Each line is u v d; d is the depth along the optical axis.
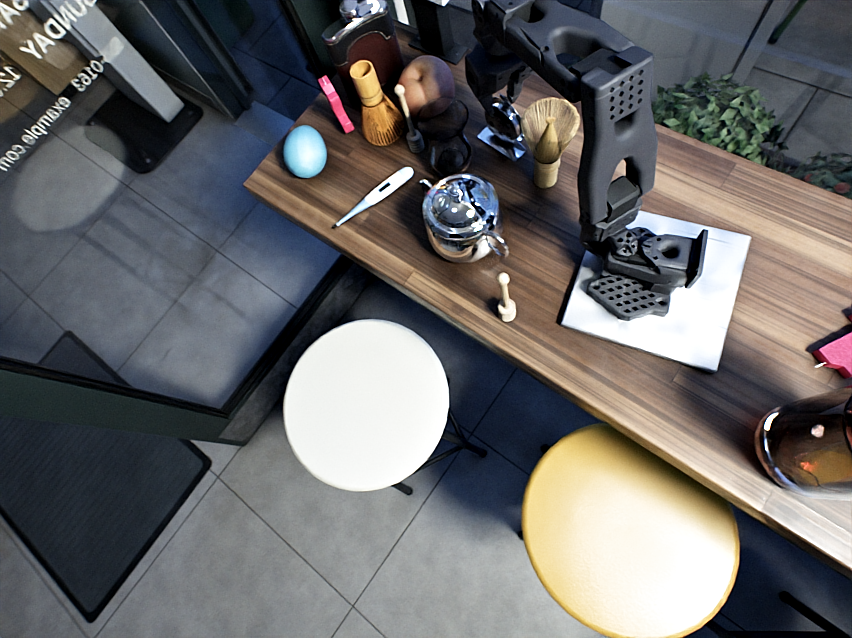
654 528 0.730
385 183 0.651
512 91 0.571
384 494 1.462
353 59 0.654
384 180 0.666
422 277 0.609
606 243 0.528
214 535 1.522
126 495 1.613
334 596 1.399
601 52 0.373
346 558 1.425
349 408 0.881
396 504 1.446
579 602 0.717
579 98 0.377
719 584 0.691
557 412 1.440
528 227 0.603
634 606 0.703
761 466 0.475
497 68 0.501
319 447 0.867
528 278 0.582
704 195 0.572
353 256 0.646
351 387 0.893
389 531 1.426
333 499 1.486
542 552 0.747
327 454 0.860
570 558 0.738
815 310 0.510
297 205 0.681
